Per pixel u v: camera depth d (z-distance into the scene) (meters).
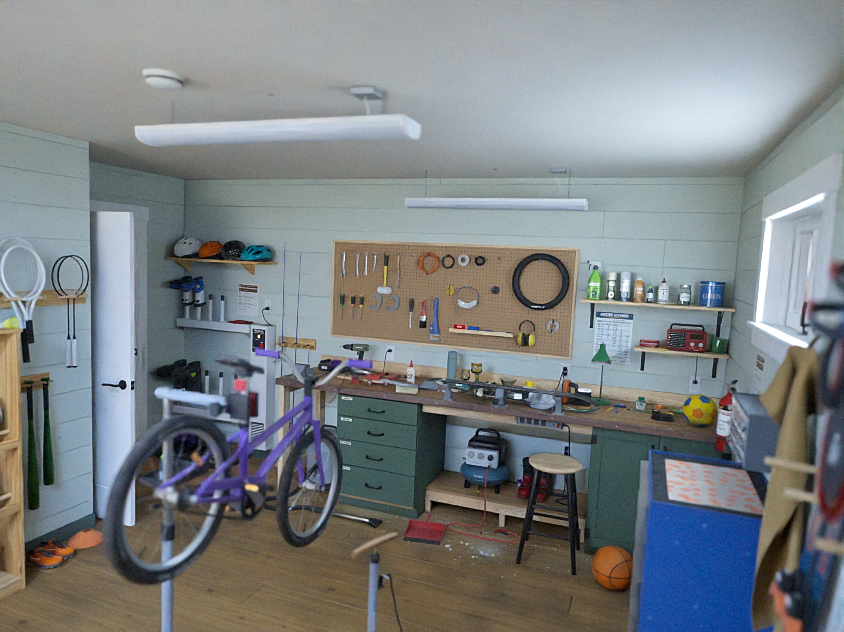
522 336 4.317
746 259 3.504
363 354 4.679
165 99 2.528
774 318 2.916
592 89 2.112
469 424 4.617
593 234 4.186
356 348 4.651
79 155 3.585
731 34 1.573
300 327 5.079
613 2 1.415
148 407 5.187
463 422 4.633
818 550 1.540
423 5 1.480
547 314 4.318
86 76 2.237
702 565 2.152
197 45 1.843
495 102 2.340
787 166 2.615
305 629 2.911
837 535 1.420
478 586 3.368
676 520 2.171
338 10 1.533
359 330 4.858
